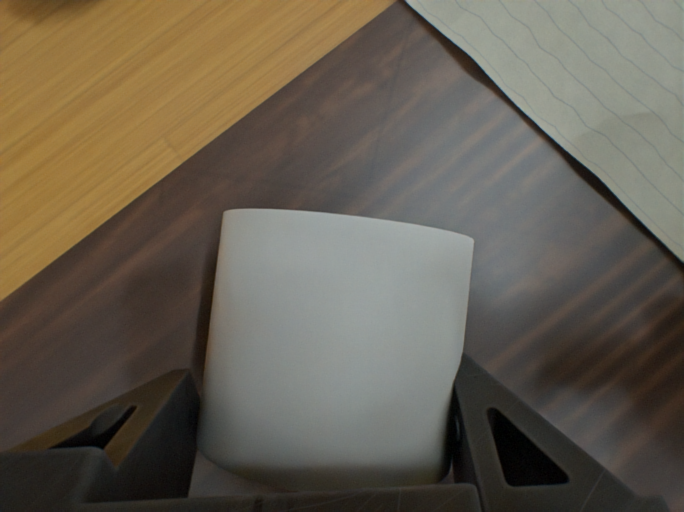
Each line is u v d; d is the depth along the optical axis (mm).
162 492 108
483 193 172
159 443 108
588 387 171
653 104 169
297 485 106
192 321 168
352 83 172
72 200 170
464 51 174
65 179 170
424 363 113
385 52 173
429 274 113
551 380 170
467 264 125
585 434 170
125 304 167
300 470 106
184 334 167
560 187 173
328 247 108
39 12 172
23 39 172
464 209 172
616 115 170
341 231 108
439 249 114
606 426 170
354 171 171
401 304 110
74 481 80
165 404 113
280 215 111
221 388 117
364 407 107
